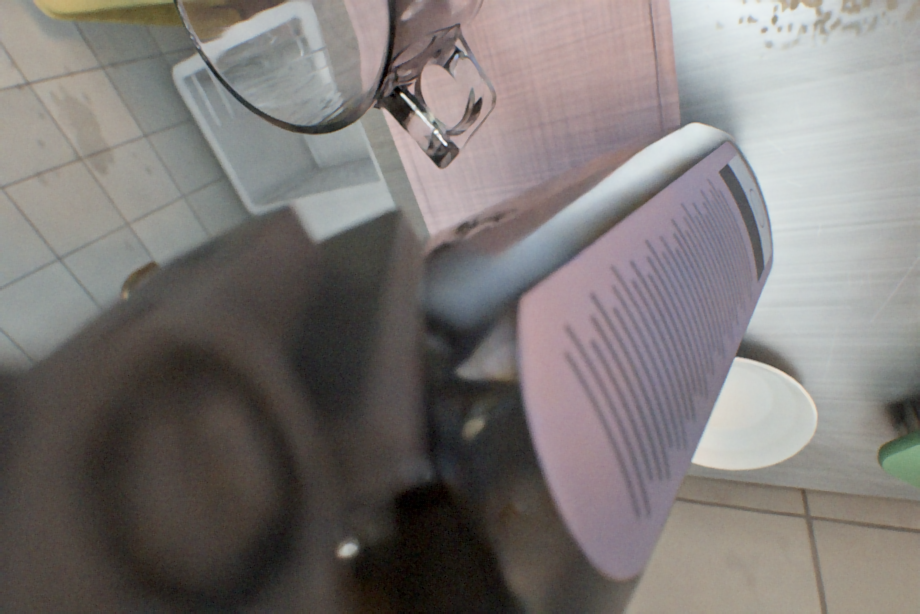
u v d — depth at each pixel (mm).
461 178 279
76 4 709
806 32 182
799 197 218
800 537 302
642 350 77
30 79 831
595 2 201
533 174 260
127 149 978
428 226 310
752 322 265
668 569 312
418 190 296
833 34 179
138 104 1000
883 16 170
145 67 1014
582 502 58
